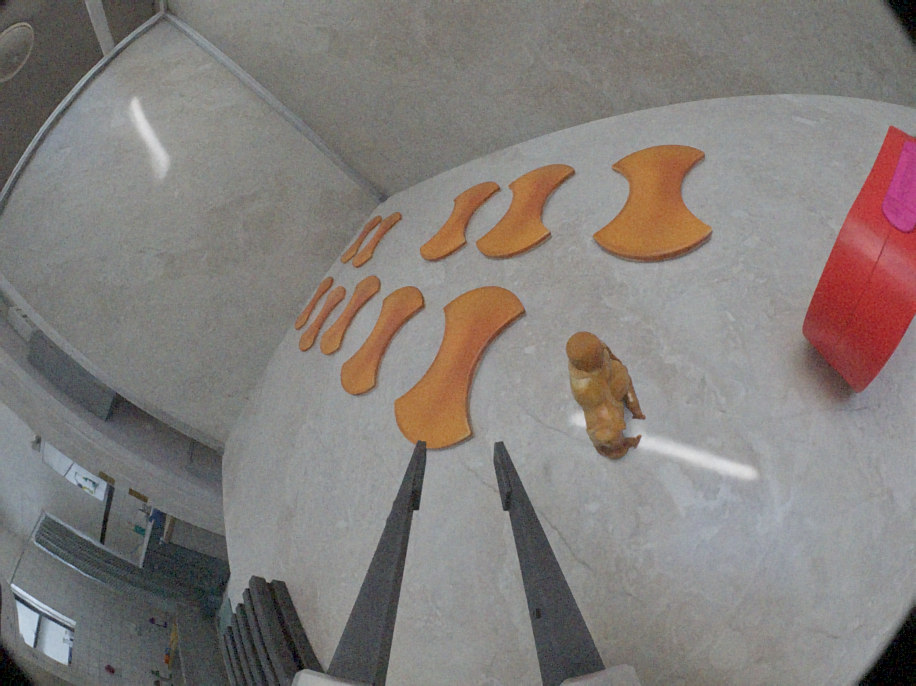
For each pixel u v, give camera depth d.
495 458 0.115
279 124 0.644
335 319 0.534
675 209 0.178
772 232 0.121
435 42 0.339
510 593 0.126
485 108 0.422
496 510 0.164
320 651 0.155
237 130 0.581
